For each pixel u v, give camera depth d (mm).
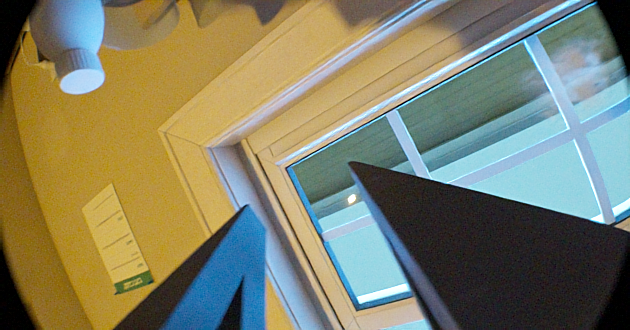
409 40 404
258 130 528
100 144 630
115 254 673
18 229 753
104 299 749
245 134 515
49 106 722
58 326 736
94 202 676
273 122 513
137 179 590
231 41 445
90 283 770
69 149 698
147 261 623
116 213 641
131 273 657
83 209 707
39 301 720
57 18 200
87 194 690
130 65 549
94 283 758
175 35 490
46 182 795
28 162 847
